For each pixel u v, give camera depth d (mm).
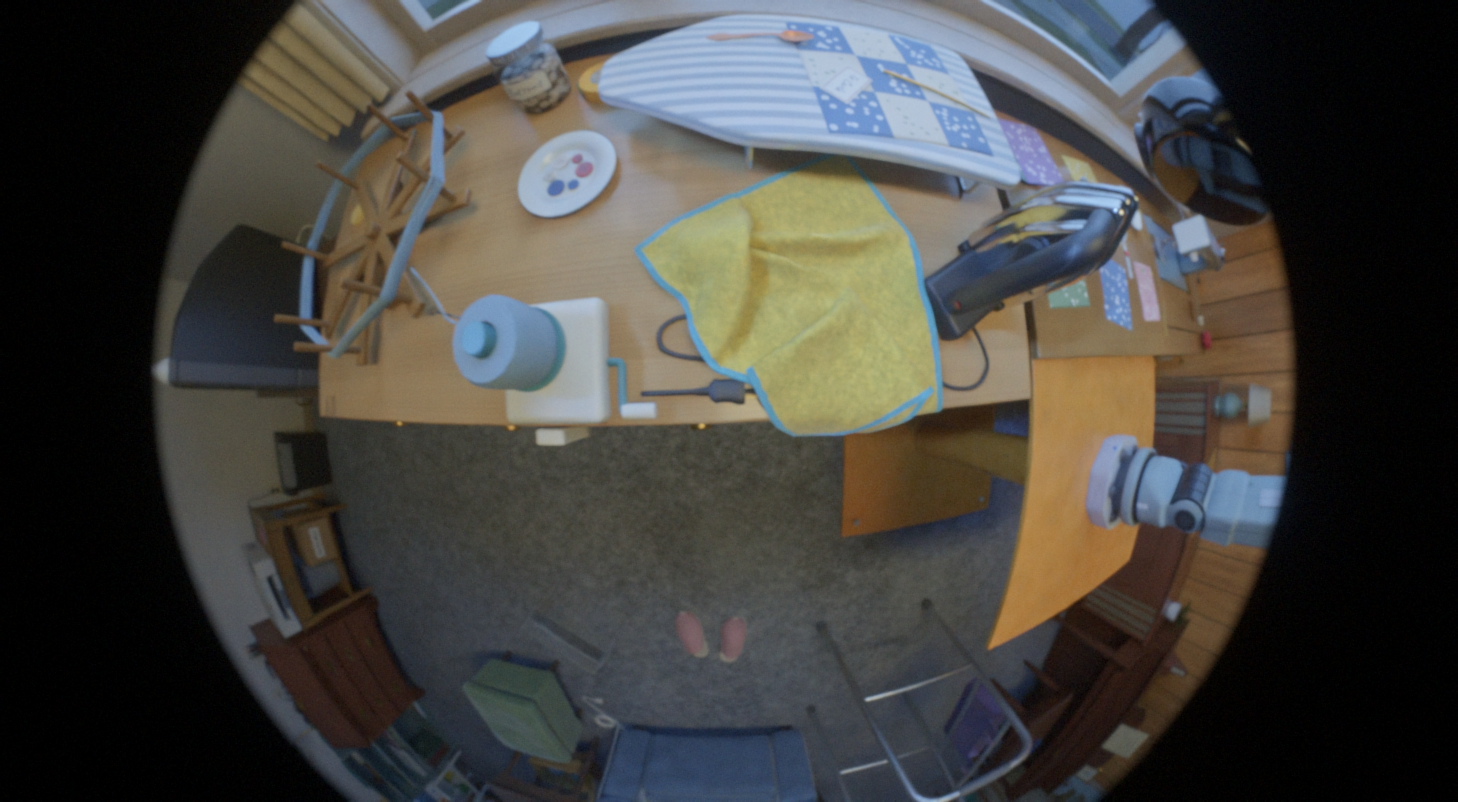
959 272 296
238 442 459
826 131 253
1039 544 358
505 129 336
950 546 1082
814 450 1099
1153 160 89
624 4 277
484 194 333
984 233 280
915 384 306
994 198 330
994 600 1067
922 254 327
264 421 697
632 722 1053
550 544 1090
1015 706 744
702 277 303
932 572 1079
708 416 322
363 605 943
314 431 1107
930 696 1047
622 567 1087
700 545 1089
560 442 302
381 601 1070
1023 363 323
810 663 1067
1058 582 353
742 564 1086
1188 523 131
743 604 1080
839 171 328
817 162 329
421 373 325
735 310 295
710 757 819
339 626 681
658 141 333
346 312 329
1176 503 166
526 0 271
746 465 1099
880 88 255
